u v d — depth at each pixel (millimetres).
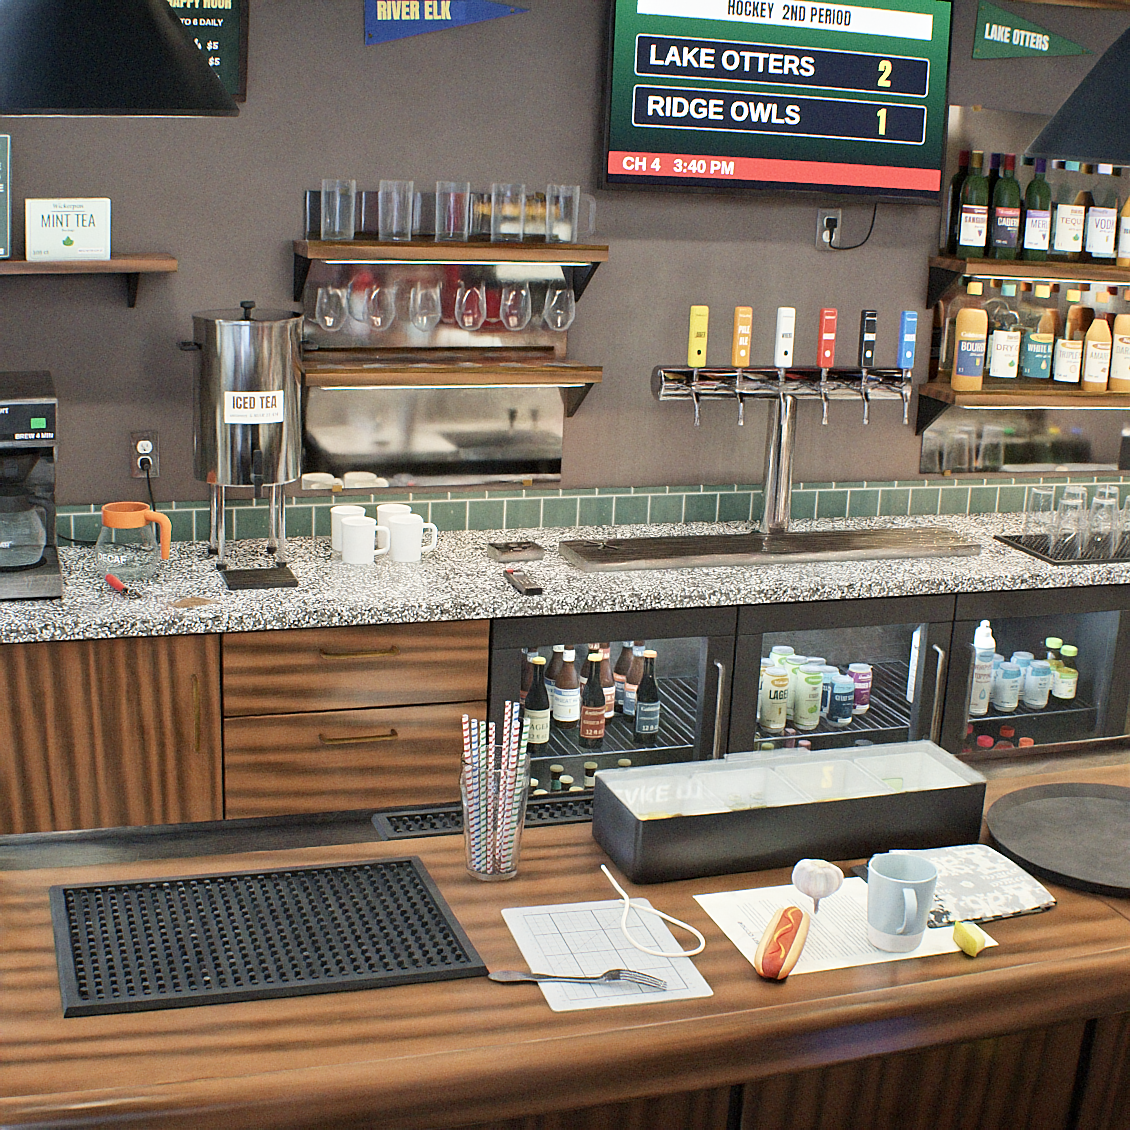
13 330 3856
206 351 3736
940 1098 2372
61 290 3868
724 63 4136
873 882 1852
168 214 3901
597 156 4203
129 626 3476
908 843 2130
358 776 3750
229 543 4116
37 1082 1518
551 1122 2159
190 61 1438
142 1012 1660
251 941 1817
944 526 4650
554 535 4338
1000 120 4534
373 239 4073
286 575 3802
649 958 1829
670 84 4107
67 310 3885
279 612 3576
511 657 3789
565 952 1835
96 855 2041
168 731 3579
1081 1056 2465
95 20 1380
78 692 3491
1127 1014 2454
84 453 3990
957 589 4119
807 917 1881
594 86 4150
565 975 1784
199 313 3804
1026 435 4835
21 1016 1633
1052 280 4725
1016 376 4770
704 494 4541
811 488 4642
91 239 3704
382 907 1922
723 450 4538
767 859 2065
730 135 4194
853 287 4532
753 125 4206
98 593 3643
